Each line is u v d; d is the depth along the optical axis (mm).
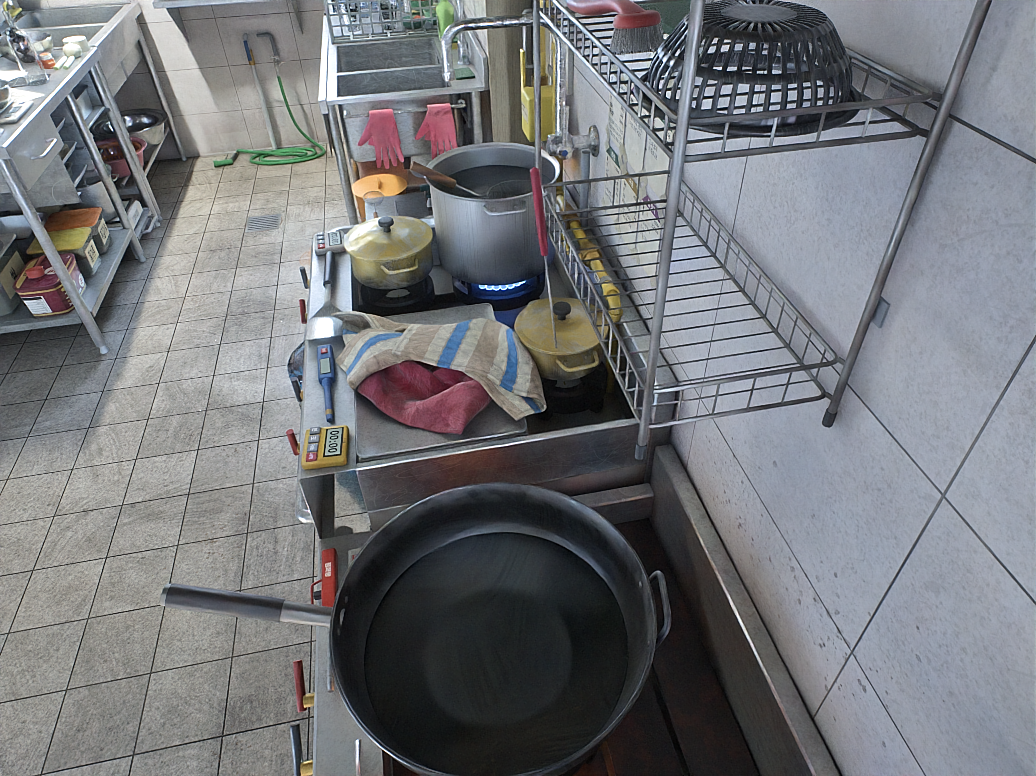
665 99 516
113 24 3294
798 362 694
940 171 496
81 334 2857
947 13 469
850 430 652
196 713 1668
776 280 743
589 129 1320
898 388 576
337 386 1193
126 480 2241
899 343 566
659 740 932
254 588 1926
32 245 2757
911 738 631
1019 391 458
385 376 1180
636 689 739
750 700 902
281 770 1566
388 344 1185
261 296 3040
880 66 521
